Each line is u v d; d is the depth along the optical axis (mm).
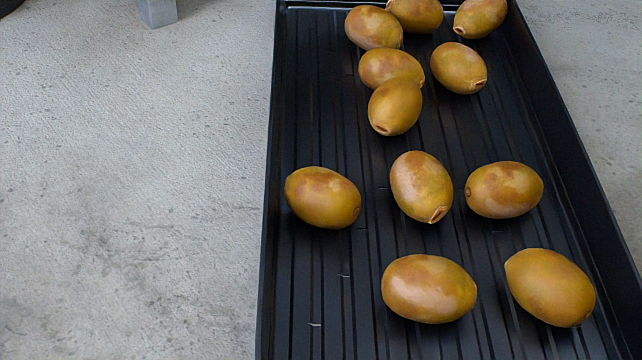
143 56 746
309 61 748
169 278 526
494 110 697
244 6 835
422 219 559
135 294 513
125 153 629
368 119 677
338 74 735
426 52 771
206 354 479
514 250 559
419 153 574
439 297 472
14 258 533
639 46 808
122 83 708
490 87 730
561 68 766
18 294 509
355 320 501
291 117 677
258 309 451
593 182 561
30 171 606
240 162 627
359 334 493
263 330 448
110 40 766
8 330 486
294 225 569
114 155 626
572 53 790
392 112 628
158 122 664
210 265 537
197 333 491
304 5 835
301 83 717
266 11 828
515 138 666
